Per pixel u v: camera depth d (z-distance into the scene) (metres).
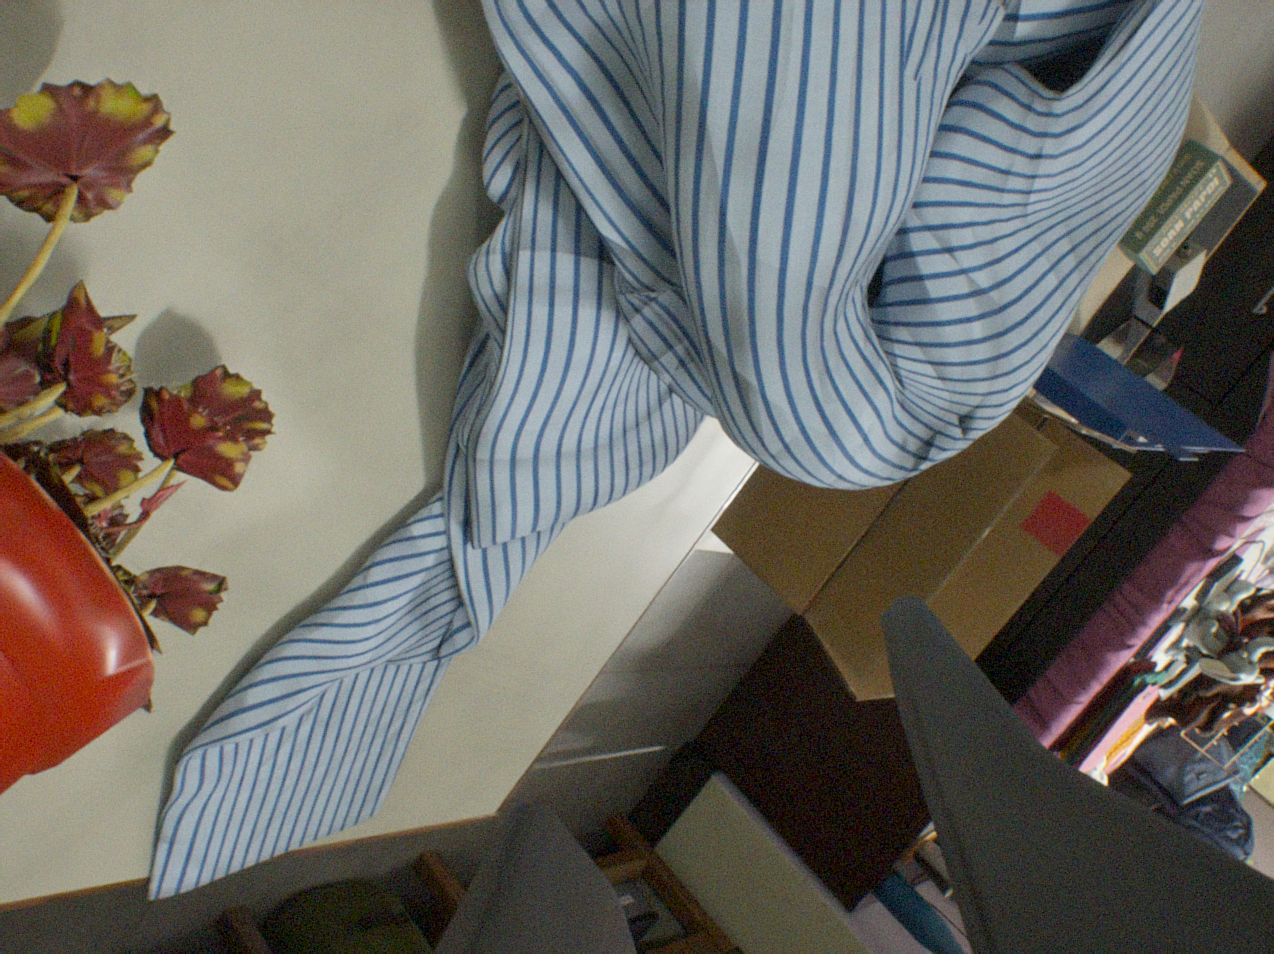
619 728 2.653
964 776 0.069
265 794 0.520
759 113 0.285
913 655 0.085
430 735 0.588
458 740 0.608
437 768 0.613
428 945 2.264
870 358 0.335
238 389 0.340
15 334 0.276
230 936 2.082
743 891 2.833
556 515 0.456
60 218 0.247
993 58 0.318
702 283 0.315
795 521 1.186
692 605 2.493
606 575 0.596
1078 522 1.252
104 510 0.309
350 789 0.563
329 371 0.398
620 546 0.587
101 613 0.245
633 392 0.432
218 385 0.335
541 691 0.630
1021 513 1.269
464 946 0.088
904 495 1.127
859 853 2.711
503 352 0.375
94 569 0.241
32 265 0.247
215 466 0.278
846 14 0.278
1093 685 2.968
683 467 0.577
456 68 0.354
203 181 0.327
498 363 0.394
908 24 0.291
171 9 0.293
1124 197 0.353
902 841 2.654
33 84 0.284
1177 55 0.320
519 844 0.098
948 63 0.309
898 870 2.734
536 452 0.424
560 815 2.752
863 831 2.711
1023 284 0.347
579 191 0.331
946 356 0.342
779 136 0.287
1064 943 0.054
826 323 0.321
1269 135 2.827
